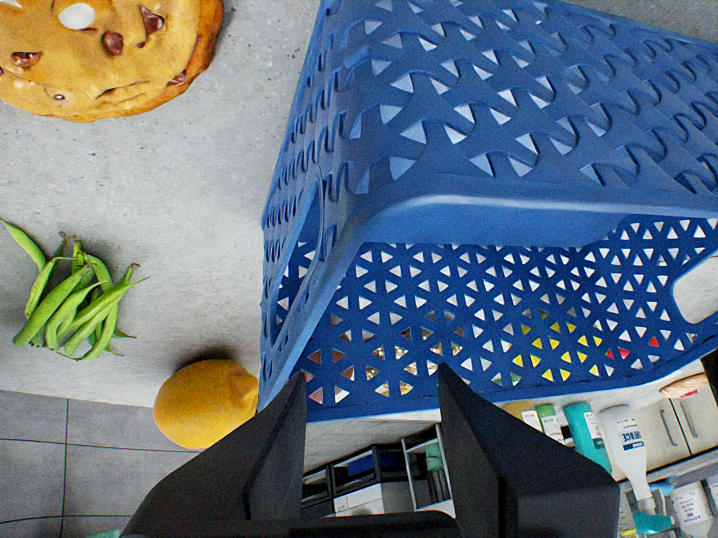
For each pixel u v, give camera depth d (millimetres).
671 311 368
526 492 102
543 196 150
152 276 357
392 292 348
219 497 103
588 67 213
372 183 146
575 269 481
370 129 156
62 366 444
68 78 197
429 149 147
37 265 312
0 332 379
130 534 89
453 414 151
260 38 225
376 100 162
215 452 121
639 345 388
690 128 208
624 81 213
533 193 150
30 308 324
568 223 395
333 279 163
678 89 229
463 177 143
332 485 4930
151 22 188
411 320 342
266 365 258
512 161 319
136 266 343
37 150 248
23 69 188
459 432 144
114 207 293
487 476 117
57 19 176
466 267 380
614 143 183
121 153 262
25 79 197
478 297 370
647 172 177
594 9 246
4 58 184
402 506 4557
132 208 297
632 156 182
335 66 188
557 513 101
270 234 291
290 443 145
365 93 165
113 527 1460
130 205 295
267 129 268
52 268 308
